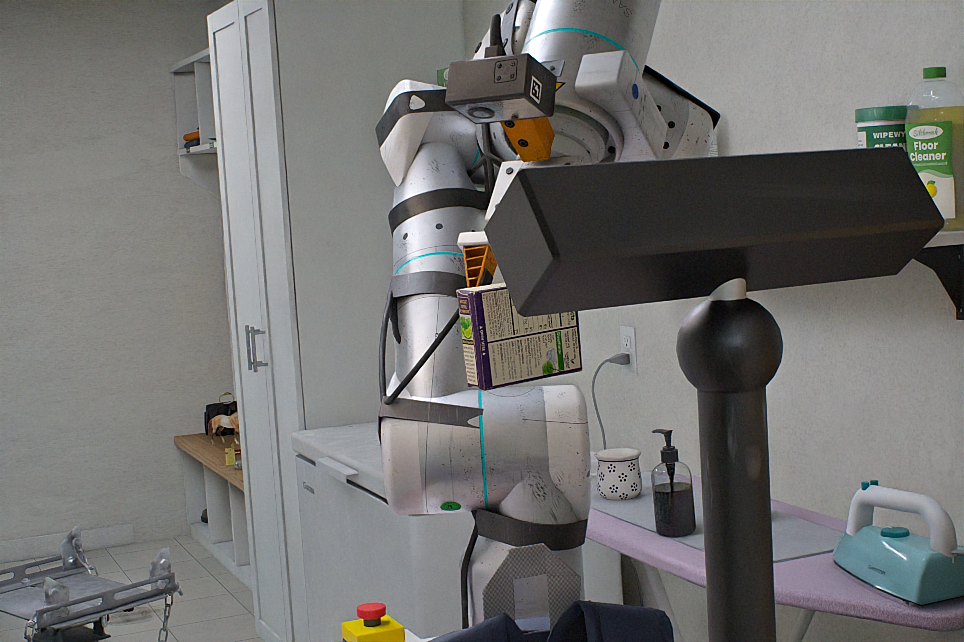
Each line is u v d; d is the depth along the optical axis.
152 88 6.409
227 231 4.672
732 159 0.378
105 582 2.944
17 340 6.253
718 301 0.380
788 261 0.381
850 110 2.657
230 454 5.745
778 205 0.375
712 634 0.390
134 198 6.410
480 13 4.122
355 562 3.618
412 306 1.504
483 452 1.400
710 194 0.368
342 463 3.625
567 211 0.348
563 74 1.113
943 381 2.496
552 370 1.079
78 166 6.307
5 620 5.401
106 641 5.069
